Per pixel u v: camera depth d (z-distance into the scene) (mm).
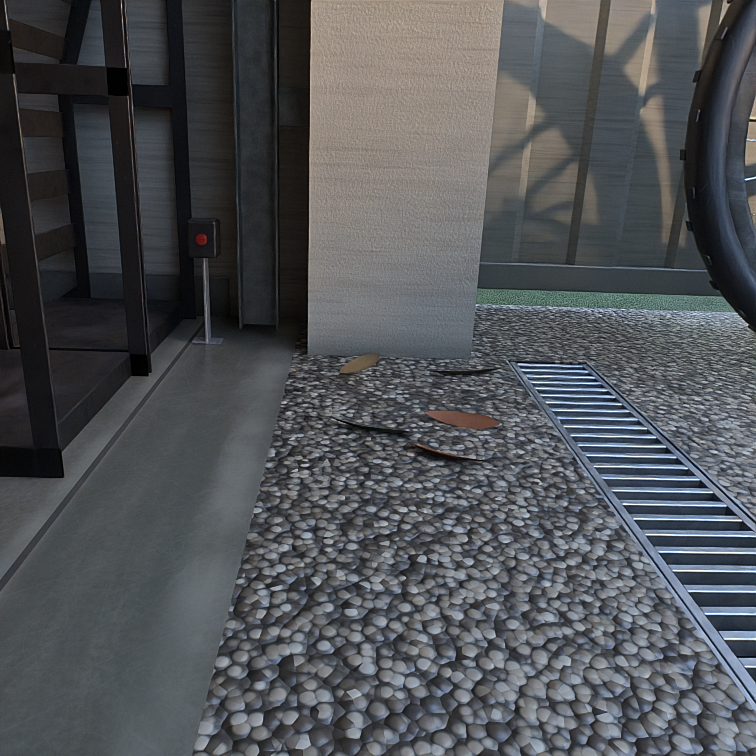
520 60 1155
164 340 985
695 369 957
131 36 987
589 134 1202
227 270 1105
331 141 856
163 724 347
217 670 384
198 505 553
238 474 606
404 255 907
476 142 862
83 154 1038
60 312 993
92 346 845
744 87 844
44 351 548
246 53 891
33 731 340
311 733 346
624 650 413
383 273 914
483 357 970
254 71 899
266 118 919
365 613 435
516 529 538
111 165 1045
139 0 972
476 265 915
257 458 638
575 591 466
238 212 932
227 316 1126
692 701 376
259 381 837
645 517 565
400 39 820
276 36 862
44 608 427
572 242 1266
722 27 828
